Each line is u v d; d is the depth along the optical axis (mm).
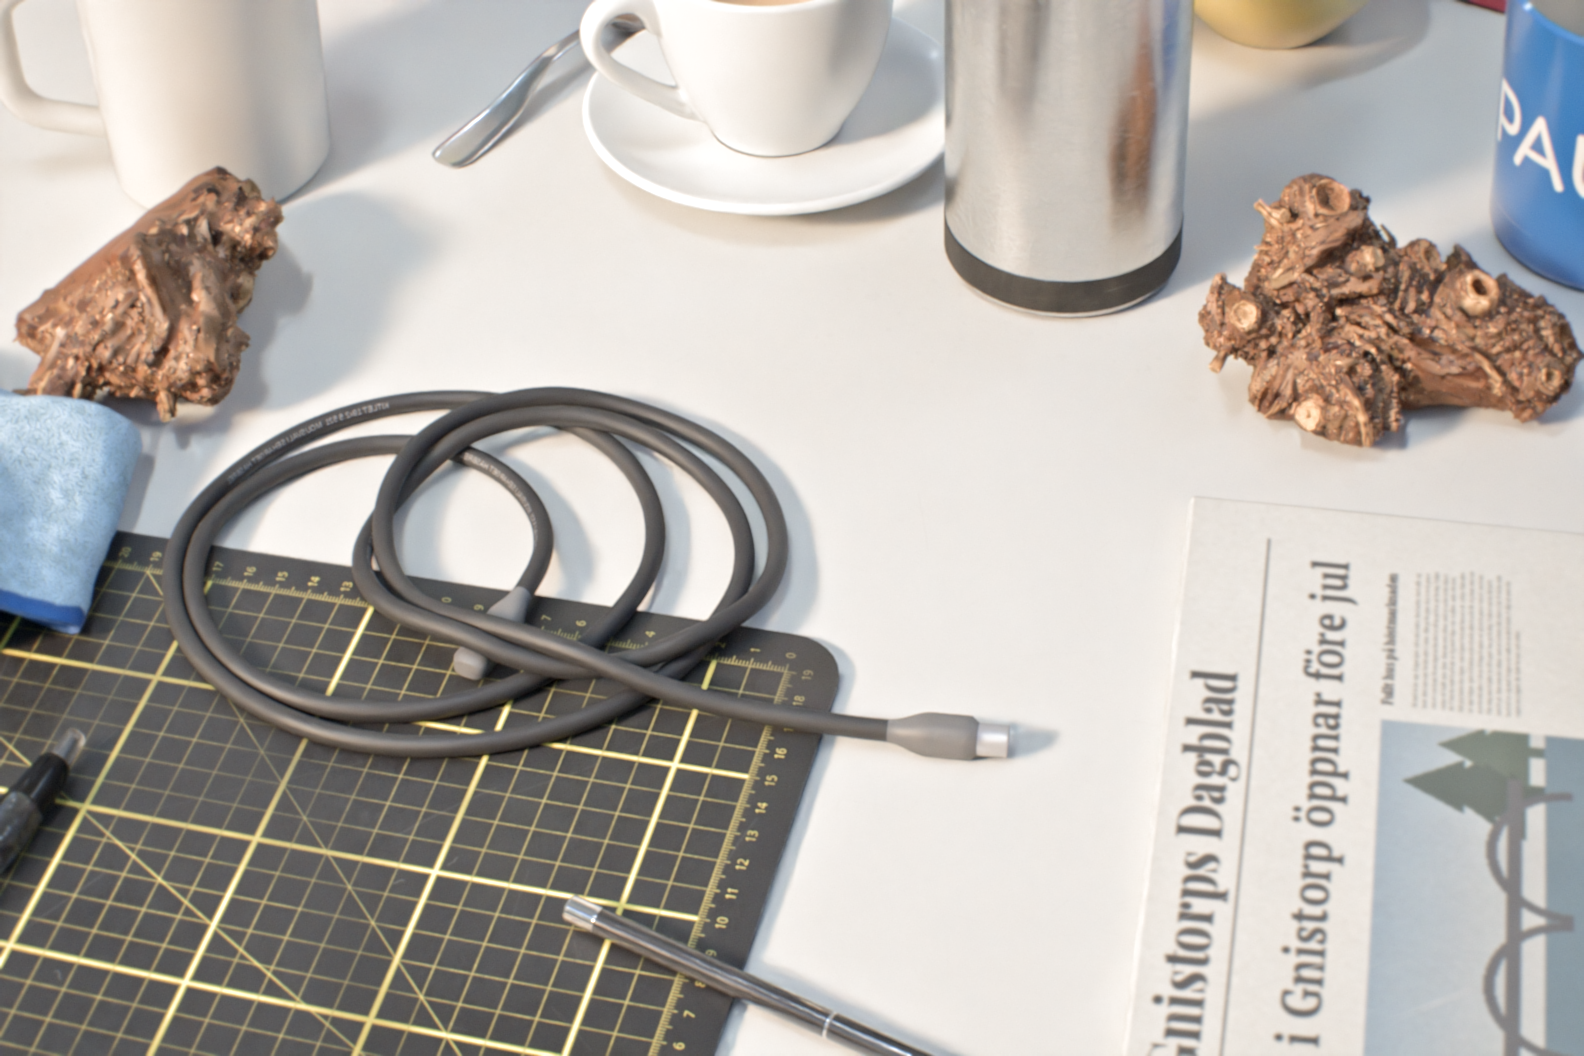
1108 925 733
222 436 889
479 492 865
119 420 860
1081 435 875
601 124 980
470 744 776
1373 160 977
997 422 881
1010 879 746
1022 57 856
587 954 728
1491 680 782
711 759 777
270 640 817
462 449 871
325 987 722
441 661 808
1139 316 917
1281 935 719
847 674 803
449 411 894
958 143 898
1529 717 771
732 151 979
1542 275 924
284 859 755
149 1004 719
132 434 864
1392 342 857
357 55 1048
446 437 867
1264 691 782
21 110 976
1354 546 824
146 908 743
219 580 836
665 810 764
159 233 890
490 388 901
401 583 820
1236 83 1014
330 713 789
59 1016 717
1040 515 849
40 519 828
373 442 875
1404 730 769
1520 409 865
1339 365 852
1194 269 934
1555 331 858
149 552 846
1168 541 839
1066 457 868
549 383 902
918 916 738
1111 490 856
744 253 948
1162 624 813
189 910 743
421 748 776
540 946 730
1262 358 867
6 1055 708
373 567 842
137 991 723
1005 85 866
